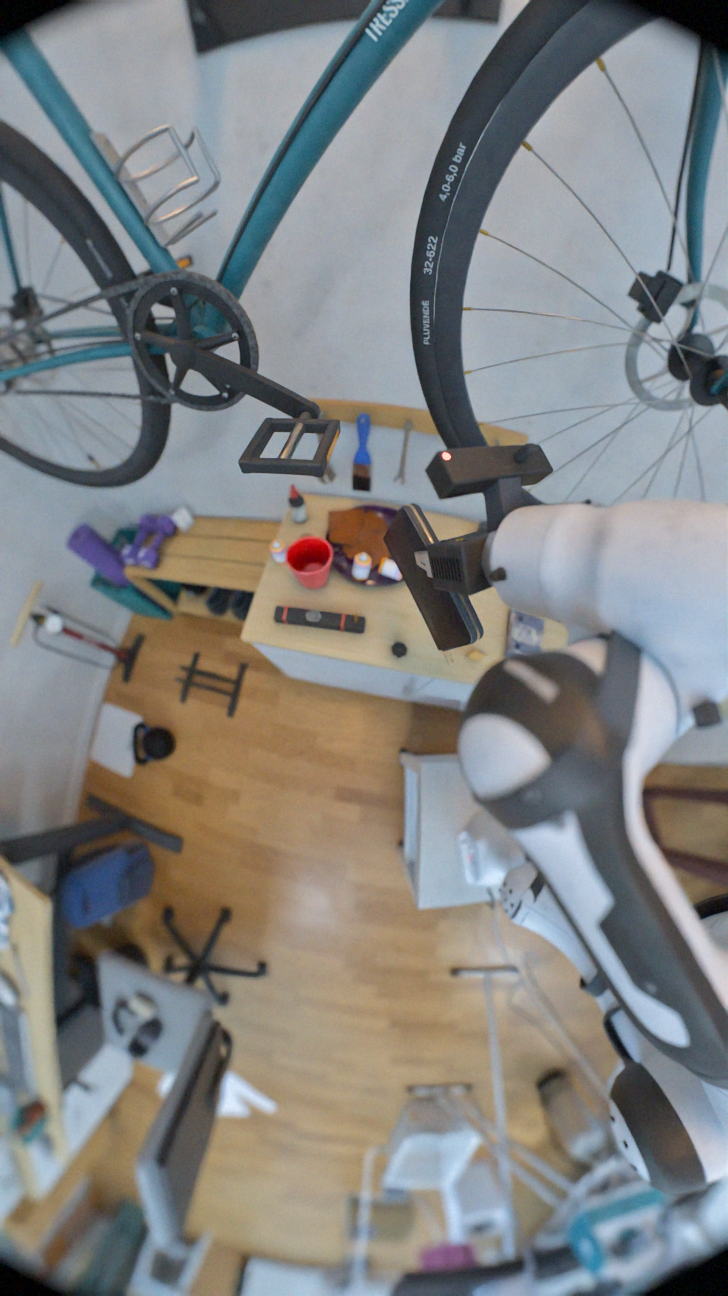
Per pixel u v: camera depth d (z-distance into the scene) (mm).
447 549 238
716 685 85
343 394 499
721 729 645
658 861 68
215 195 146
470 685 676
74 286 222
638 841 74
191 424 597
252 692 1211
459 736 147
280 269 265
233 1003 772
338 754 1134
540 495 622
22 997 237
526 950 835
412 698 1040
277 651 742
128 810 1045
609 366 288
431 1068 640
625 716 88
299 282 287
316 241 223
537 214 133
